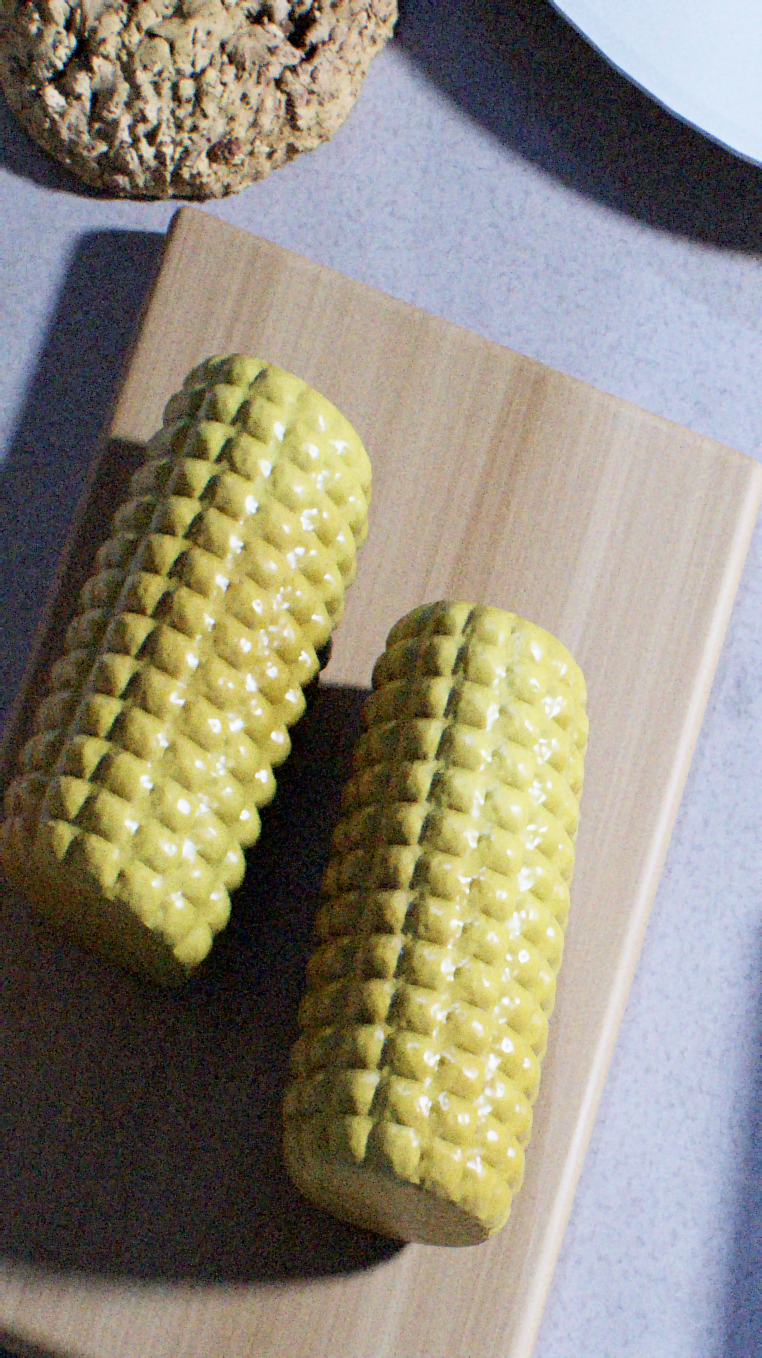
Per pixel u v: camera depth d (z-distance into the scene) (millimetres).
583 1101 730
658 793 747
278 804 738
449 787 692
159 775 689
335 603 719
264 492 706
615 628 755
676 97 778
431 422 762
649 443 765
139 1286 711
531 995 697
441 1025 682
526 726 700
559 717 708
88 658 698
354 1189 689
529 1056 696
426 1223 698
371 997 682
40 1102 718
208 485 705
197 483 704
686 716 752
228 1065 724
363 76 790
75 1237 712
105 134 772
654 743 749
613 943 738
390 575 752
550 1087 729
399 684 704
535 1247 721
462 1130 679
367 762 705
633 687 752
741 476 766
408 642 707
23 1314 708
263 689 702
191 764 690
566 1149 727
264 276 766
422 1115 677
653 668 753
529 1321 718
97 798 685
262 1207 717
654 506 762
